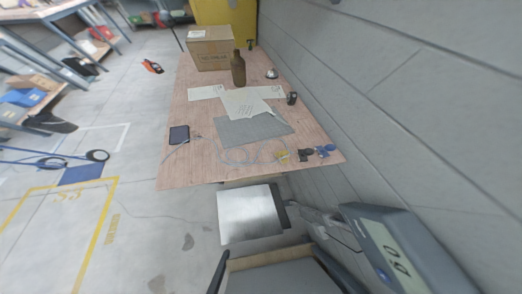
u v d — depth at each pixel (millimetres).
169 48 3003
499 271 190
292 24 542
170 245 917
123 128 1572
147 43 3209
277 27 676
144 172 1238
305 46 494
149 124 1604
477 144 183
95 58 2311
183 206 1062
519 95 149
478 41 165
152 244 922
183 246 913
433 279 200
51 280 824
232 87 670
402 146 270
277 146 455
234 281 639
